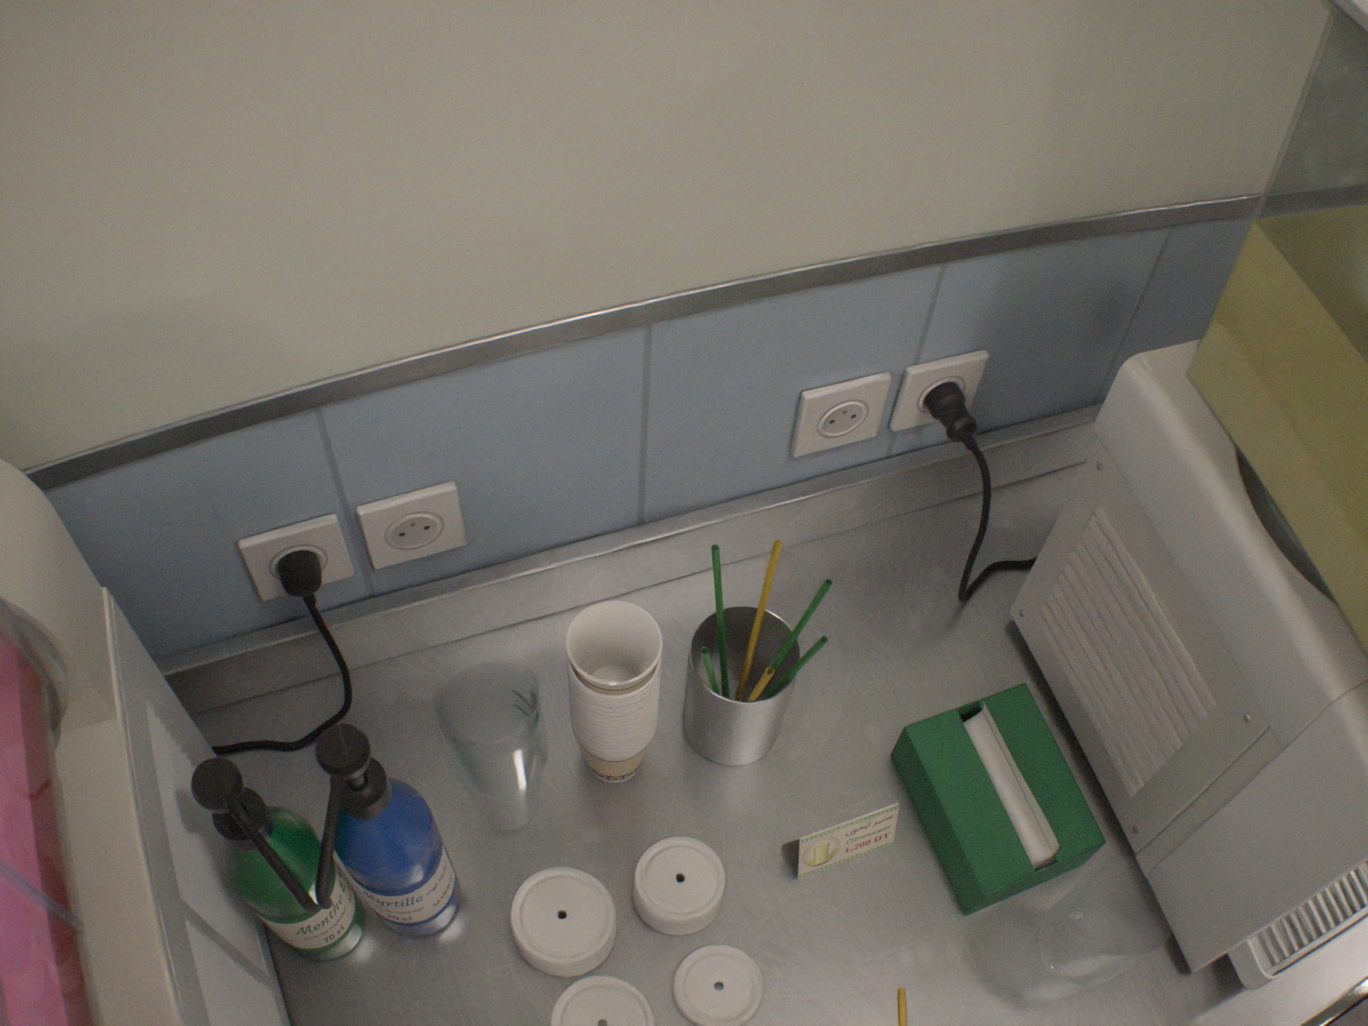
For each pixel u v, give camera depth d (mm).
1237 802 832
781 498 1121
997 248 946
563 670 1100
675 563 1135
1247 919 842
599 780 1043
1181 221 998
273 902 788
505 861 996
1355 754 688
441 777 1034
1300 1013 939
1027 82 802
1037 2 738
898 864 1015
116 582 890
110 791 656
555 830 1015
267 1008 830
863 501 1167
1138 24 781
